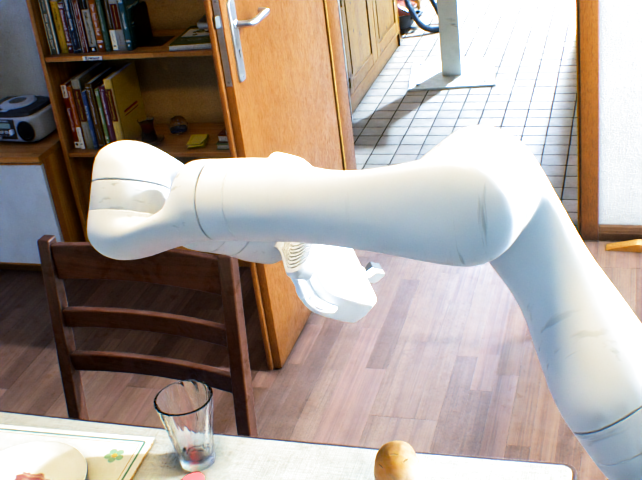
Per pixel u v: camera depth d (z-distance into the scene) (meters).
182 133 3.525
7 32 3.674
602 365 0.708
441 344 2.949
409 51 5.606
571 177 3.870
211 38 2.462
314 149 3.180
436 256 0.707
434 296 3.199
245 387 1.766
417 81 5.082
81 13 3.256
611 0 3.004
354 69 4.787
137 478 1.436
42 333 3.287
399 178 0.700
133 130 3.516
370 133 4.544
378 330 3.060
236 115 2.562
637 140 3.193
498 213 0.675
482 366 2.823
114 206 0.835
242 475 1.416
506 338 2.934
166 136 3.518
